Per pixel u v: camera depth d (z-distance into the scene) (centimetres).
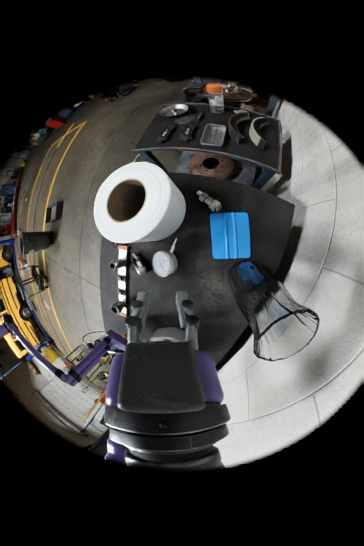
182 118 26.8
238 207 22.9
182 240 27.6
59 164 124.1
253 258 25.3
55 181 138.7
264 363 25.9
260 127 19.5
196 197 24.1
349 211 9.1
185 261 28.9
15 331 10.7
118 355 6.2
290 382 13.5
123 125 83.9
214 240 25.7
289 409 7.8
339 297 12.1
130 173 15.3
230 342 32.9
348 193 7.5
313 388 7.3
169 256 25.1
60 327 295.7
